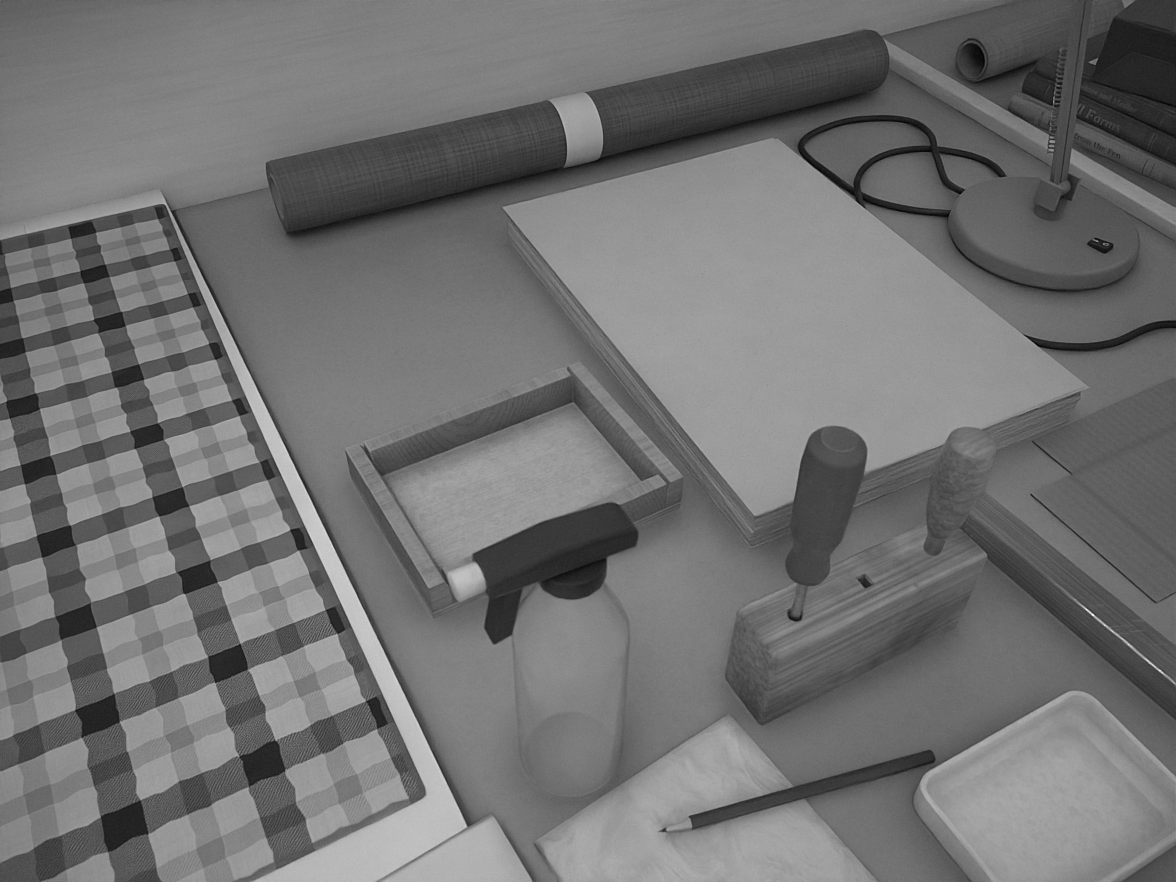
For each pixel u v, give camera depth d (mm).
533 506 739
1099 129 1111
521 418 797
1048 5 1395
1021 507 754
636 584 699
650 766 603
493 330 889
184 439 753
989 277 955
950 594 638
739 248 918
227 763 575
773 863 564
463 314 904
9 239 927
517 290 930
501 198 1038
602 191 982
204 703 601
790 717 630
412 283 935
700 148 1115
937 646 668
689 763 605
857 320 848
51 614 643
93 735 586
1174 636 677
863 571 618
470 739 616
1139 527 741
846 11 1273
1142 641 643
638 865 562
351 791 564
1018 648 668
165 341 831
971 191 1018
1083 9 871
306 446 786
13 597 652
